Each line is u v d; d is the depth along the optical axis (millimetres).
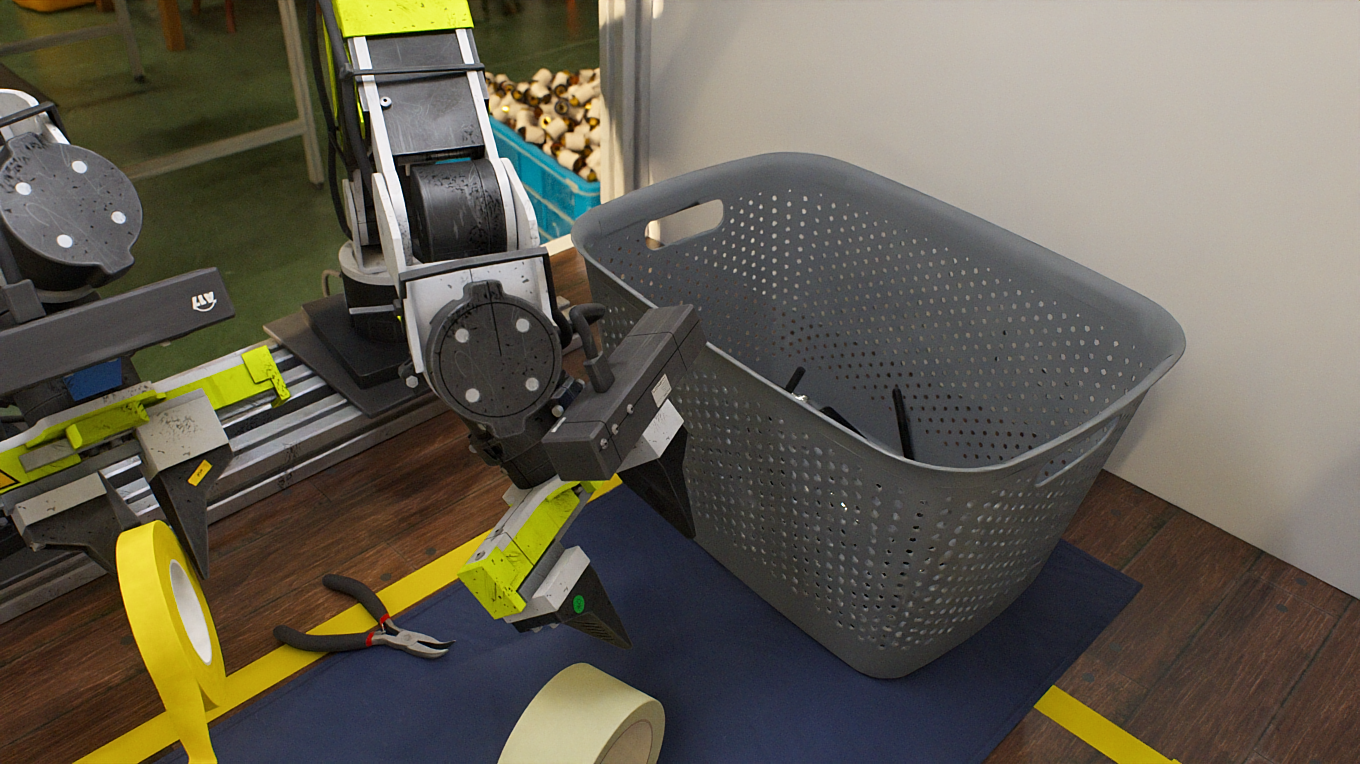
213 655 544
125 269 500
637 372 530
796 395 977
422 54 581
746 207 910
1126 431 901
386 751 677
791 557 724
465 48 586
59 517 517
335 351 946
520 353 500
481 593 539
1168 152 785
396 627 751
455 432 947
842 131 995
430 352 488
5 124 505
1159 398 867
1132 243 833
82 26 4473
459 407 494
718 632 765
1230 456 842
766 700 718
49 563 742
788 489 683
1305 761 692
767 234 932
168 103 3800
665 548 834
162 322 497
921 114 926
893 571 648
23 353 461
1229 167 758
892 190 866
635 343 560
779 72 1022
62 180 493
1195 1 732
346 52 578
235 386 585
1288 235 748
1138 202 816
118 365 518
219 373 582
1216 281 797
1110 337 746
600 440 495
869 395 936
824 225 923
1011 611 790
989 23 848
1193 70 751
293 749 676
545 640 754
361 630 758
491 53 4347
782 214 928
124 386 542
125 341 487
